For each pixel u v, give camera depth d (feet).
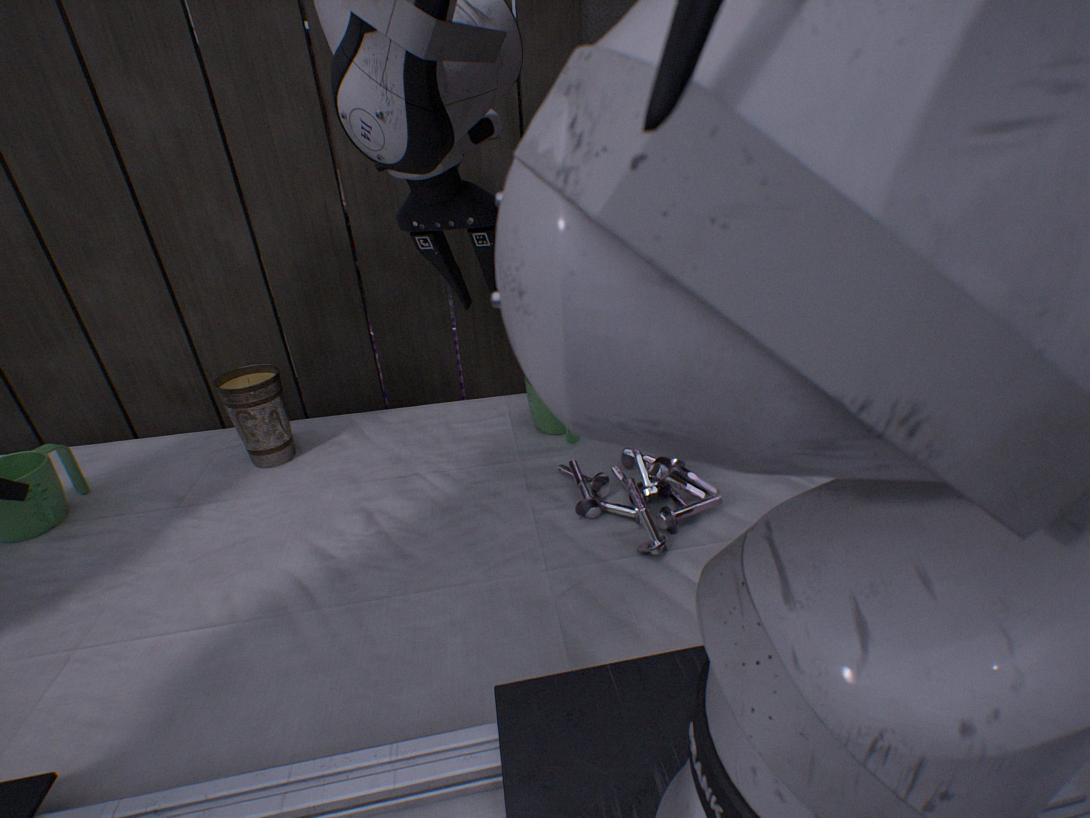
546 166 0.327
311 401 3.125
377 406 3.217
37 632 1.635
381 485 2.253
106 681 1.472
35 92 2.261
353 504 2.143
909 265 0.267
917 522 0.539
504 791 1.076
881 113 0.252
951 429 0.296
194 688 1.441
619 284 0.312
